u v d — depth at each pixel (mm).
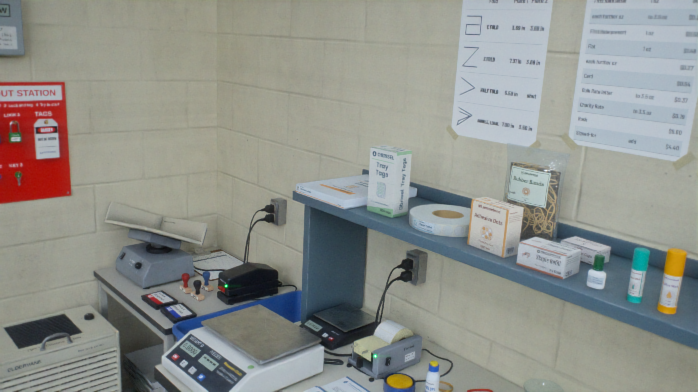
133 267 2482
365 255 2199
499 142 1722
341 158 2231
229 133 2782
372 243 2164
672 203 1400
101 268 2646
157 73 2622
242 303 2360
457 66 1797
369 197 1766
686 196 1376
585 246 1436
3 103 2265
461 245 1513
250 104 2627
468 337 1893
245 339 1722
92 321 2420
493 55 1702
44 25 2305
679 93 1359
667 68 1371
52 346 2219
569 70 1544
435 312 1982
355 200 1790
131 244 2711
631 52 1425
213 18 2733
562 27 1543
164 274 2468
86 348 2282
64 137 2427
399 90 1980
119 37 2489
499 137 1720
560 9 1542
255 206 2697
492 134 1736
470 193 1820
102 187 2575
